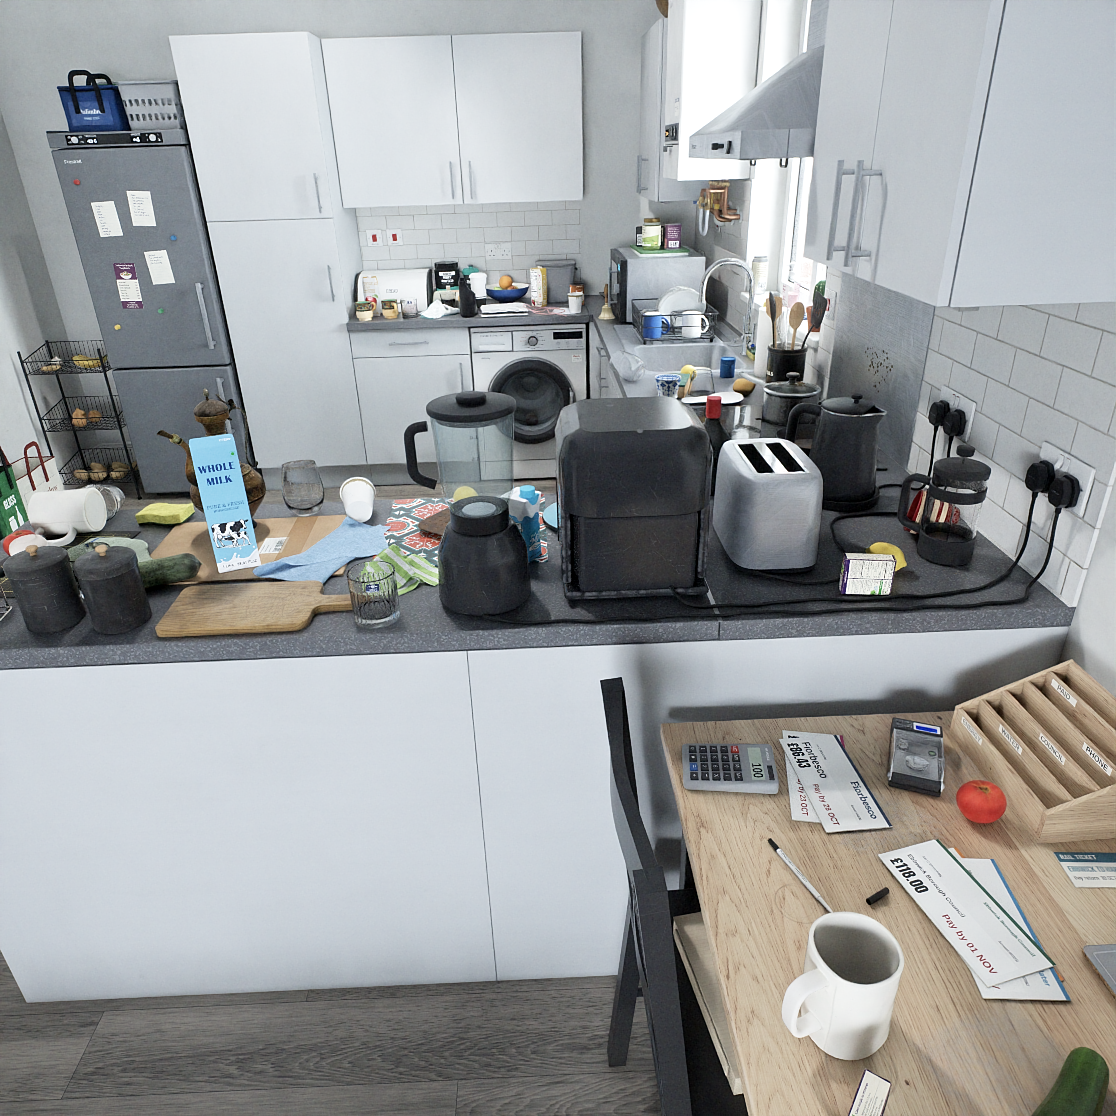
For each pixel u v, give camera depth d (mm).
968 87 1082
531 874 1657
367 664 1416
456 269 4413
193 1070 1643
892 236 1326
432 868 1641
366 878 1648
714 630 1406
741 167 3344
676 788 1272
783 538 1502
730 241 3694
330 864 1627
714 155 1910
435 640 1398
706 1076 1159
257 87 3608
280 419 4288
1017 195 1125
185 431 4261
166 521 1820
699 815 1218
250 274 3959
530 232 4444
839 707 1490
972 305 1191
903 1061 884
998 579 1491
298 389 4220
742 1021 929
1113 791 1113
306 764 1511
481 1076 1616
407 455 1361
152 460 4326
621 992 1524
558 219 4419
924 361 1894
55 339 4508
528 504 1556
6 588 1576
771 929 1037
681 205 4416
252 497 1729
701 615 1409
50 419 4249
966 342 1715
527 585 1457
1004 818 1195
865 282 2210
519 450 4454
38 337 4353
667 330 3420
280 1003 1769
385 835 1597
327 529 1781
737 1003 949
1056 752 1201
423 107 3880
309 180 3782
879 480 1959
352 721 1470
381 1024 1719
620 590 1456
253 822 1571
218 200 3808
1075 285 1183
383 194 4045
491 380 4276
